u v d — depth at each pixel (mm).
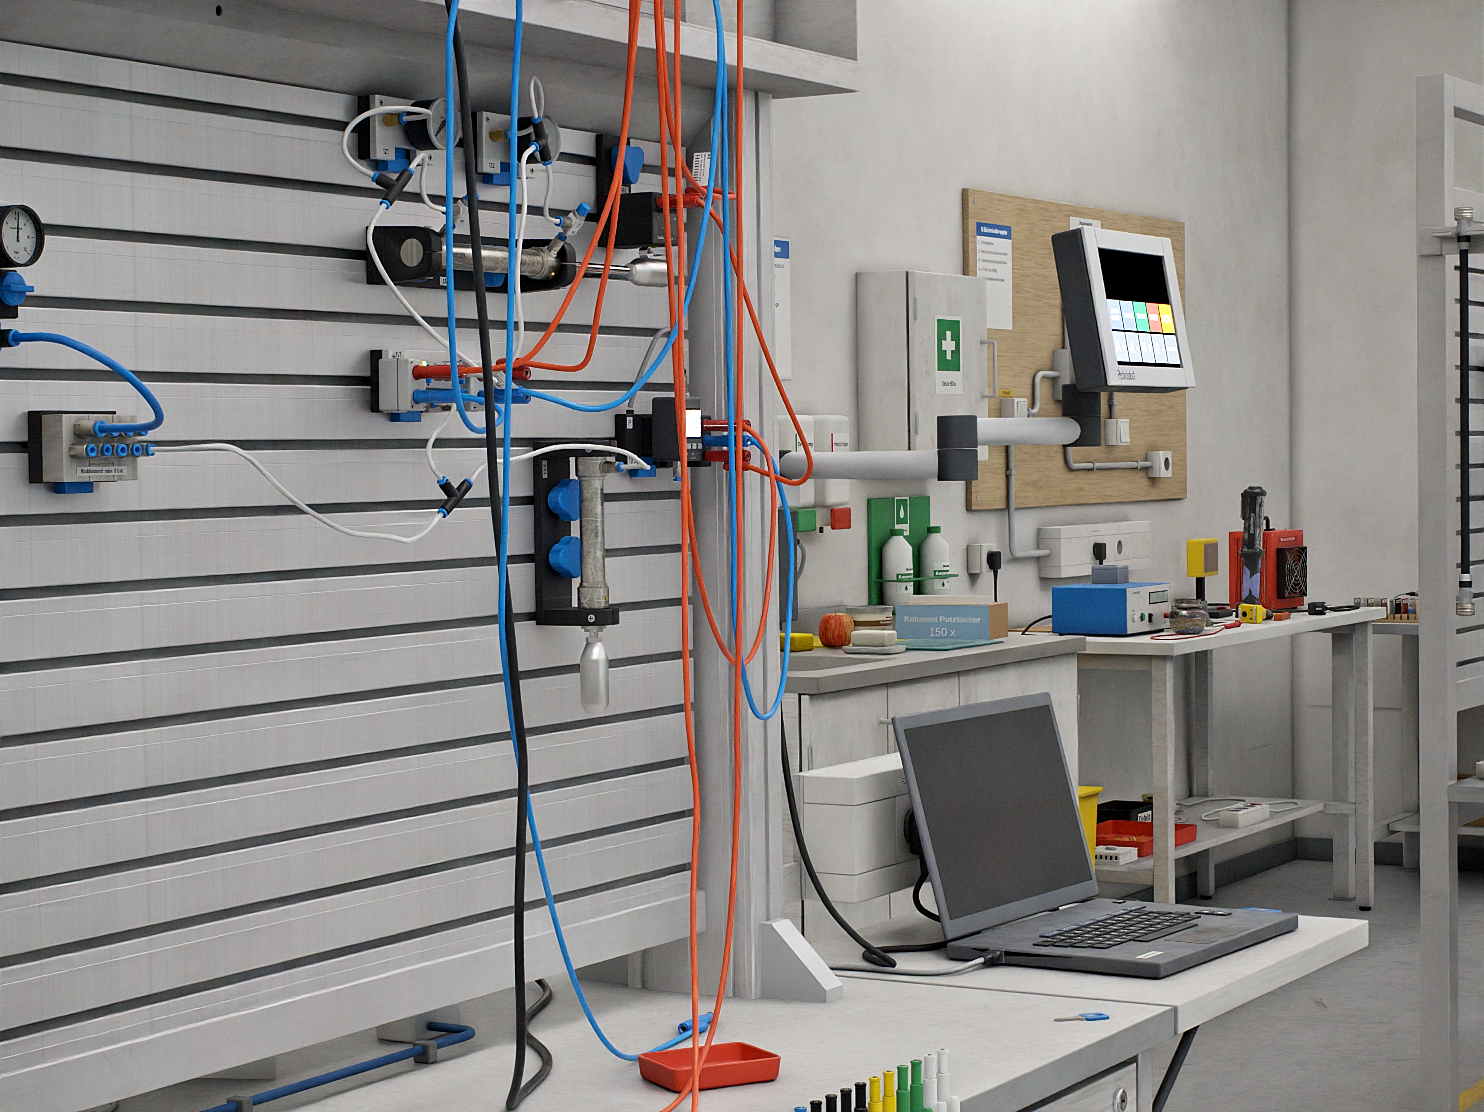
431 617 2397
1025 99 7474
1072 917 3086
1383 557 9041
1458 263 4416
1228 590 8721
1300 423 9160
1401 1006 6793
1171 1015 2672
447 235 2098
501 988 2480
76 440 1995
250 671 2202
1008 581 7408
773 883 2774
